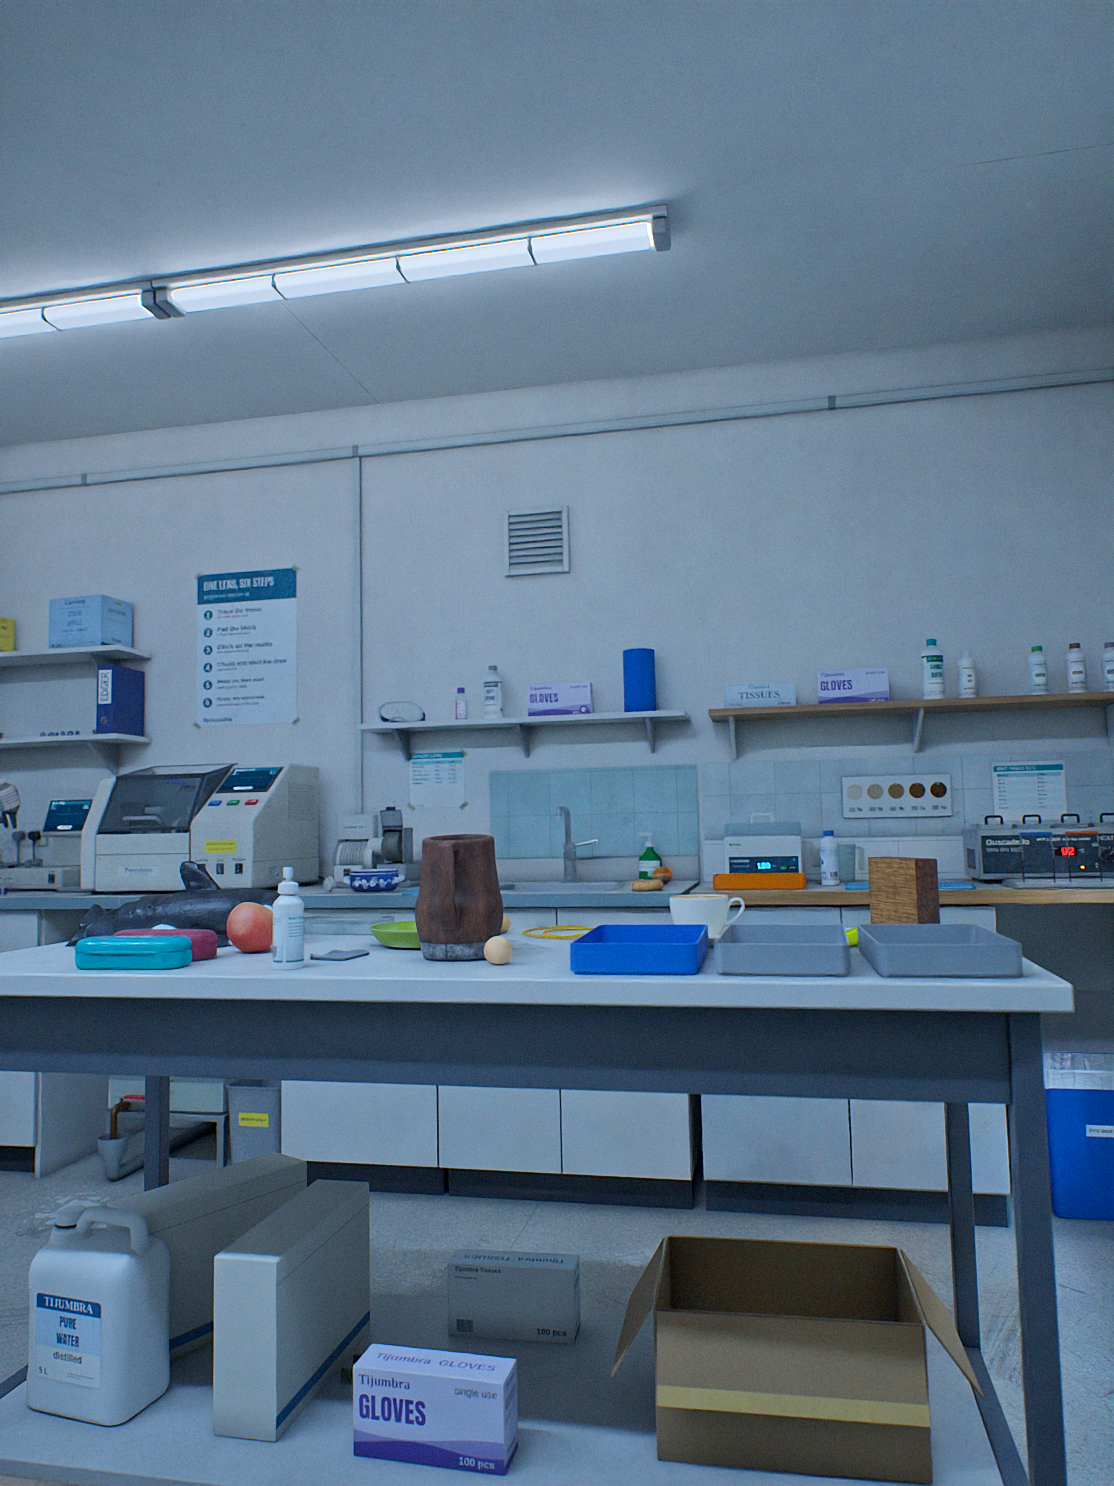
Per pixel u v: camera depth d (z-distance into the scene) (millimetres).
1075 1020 3286
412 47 2155
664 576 3671
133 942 1480
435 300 3186
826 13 2087
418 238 2851
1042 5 2078
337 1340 1686
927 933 1492
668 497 3689
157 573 4103
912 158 2550
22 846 4142
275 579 3991
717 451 3664
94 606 3928
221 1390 1507
